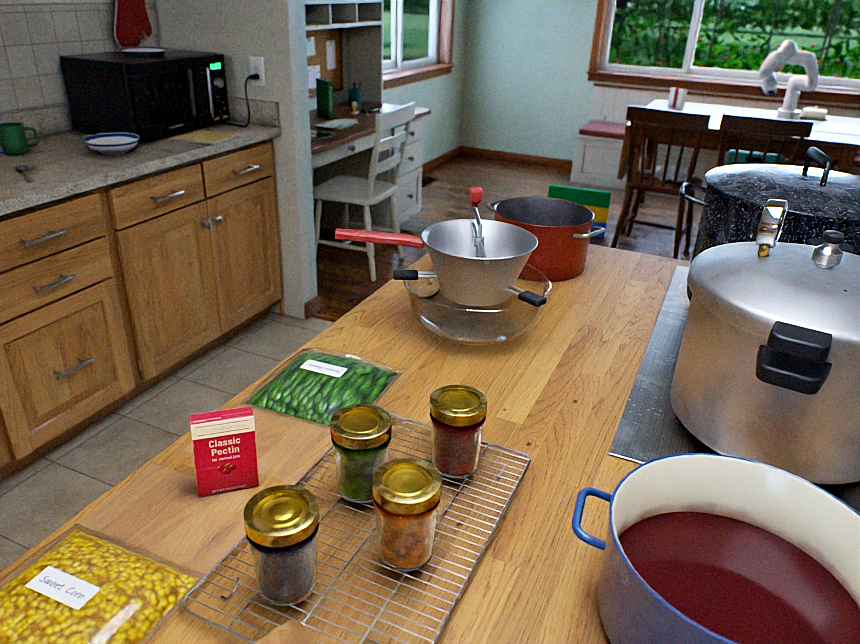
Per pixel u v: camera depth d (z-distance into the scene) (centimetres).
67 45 262.7
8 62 243.5
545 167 623.6
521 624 69.7
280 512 66.1
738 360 86.8
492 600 72.3
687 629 56.2
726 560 72.3
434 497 69.2
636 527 76.2
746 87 535.4
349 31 436.5
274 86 287.0
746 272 89.1
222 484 85.0
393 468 72.9
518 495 87.2
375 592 72.7
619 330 130.1
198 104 275.1
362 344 121.6
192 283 268.6
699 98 551.5
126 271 236.8
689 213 429.7
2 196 191.8
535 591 73.5
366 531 78.3
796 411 84.1
